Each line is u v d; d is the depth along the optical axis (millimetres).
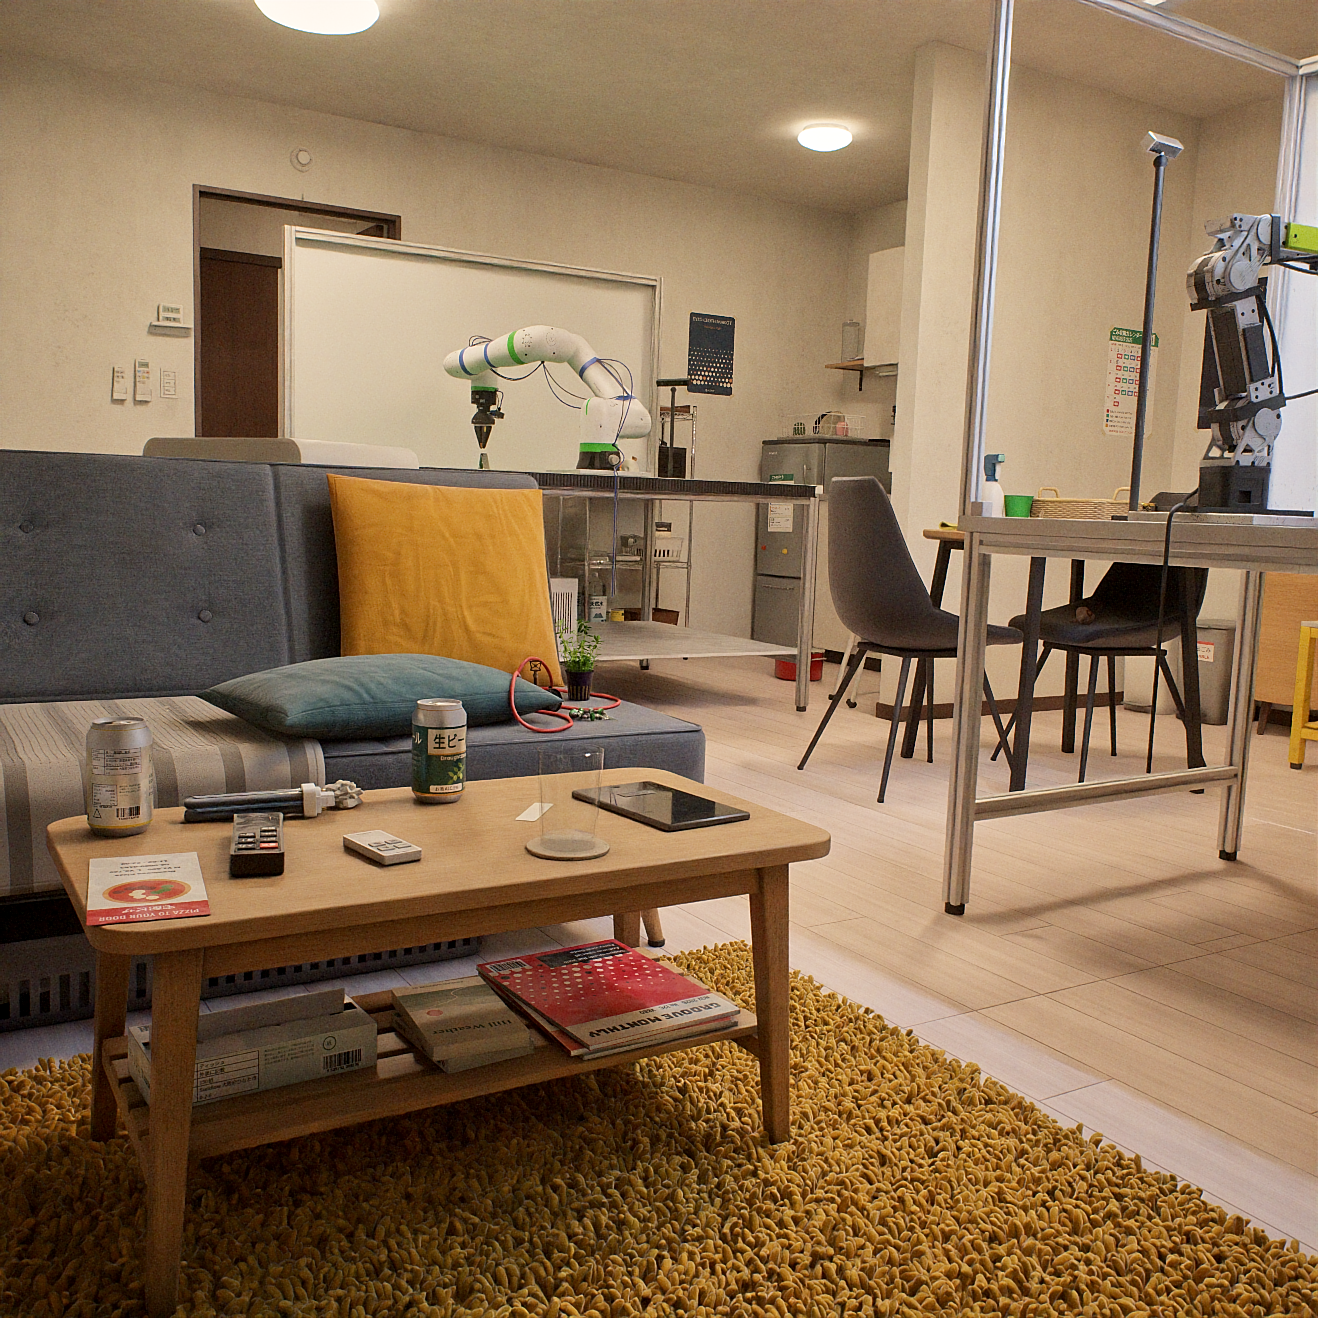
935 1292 1228
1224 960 2243
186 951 1126
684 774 2147
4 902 1632
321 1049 1339
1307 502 2796
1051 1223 1359
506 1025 1417
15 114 4915
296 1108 1273
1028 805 2526
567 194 6144
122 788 1349
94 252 5114
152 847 1324
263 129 5390
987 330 2328
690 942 2238
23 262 4989
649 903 1389
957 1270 1248
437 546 2411
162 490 2293
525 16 4332
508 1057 1403
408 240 5769
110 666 2192
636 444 5821
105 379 5191
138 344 5239
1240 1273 1273
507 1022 1425
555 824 1477
